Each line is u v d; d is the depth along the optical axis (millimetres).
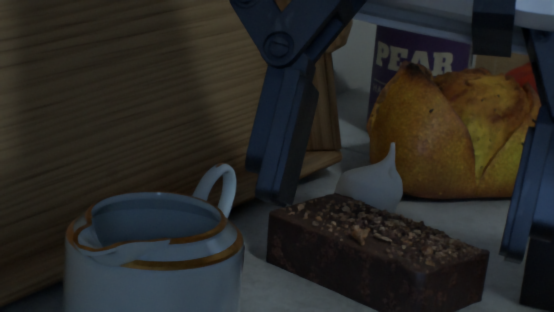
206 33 776
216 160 782
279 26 363
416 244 644
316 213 683
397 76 815
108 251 506
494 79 837
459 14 353
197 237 532
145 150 724
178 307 526
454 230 757
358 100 1044
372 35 1092
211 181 590
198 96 768
